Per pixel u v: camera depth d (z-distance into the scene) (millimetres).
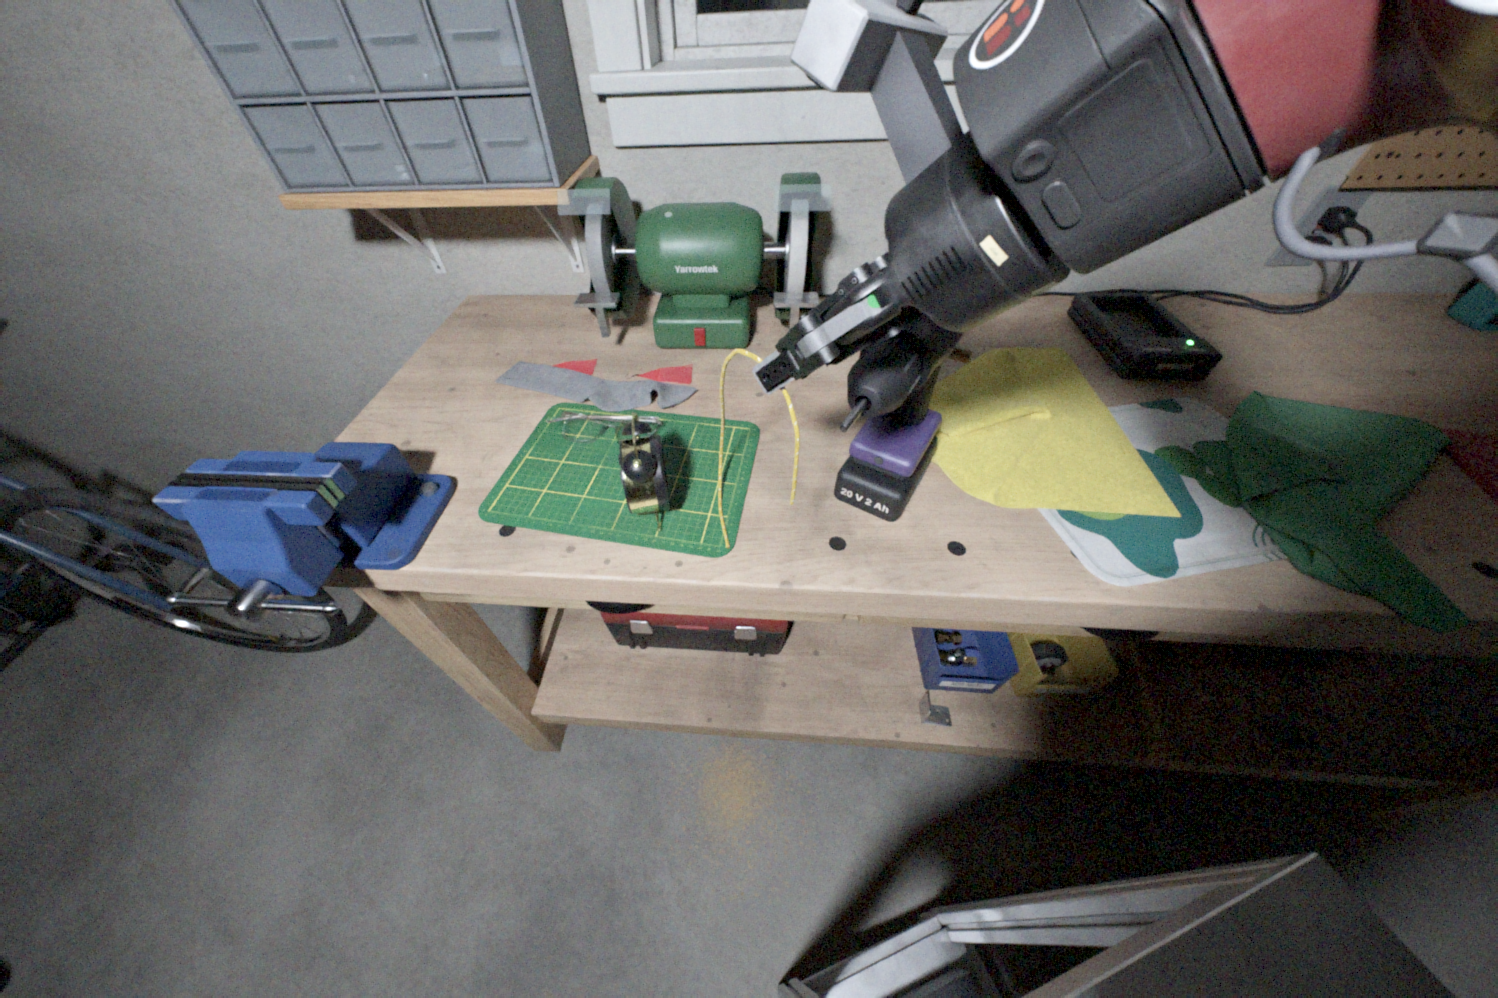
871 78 203
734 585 475
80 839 1120
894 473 483
